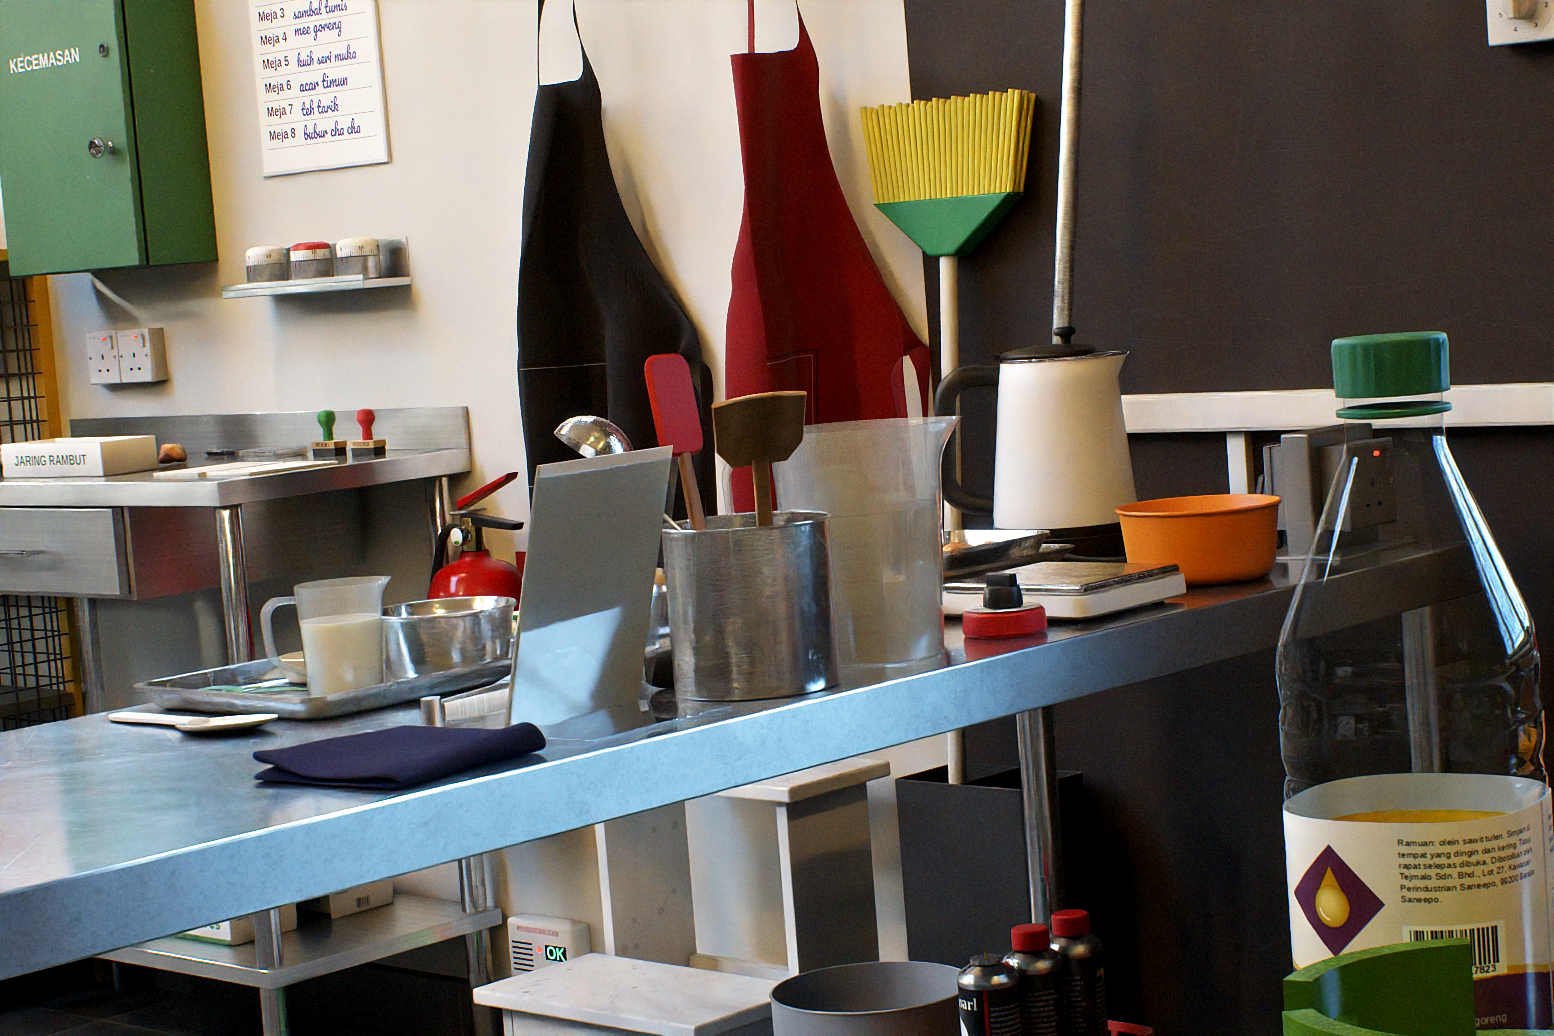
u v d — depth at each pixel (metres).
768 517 2.345
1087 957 3.264
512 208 4.221
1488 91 3.160
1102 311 3.539
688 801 4.119
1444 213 3.213
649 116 4.014
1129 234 3.499
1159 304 3.482
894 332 3.760
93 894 1.858
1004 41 3.591
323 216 4.511
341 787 2.094
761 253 3.709
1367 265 3.286
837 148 3.792
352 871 2.005
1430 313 3.239
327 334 4.538
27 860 1.909
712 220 3.957
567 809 2.145
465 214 4.291
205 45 4.659
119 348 4.857
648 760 2.203
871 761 3.787
